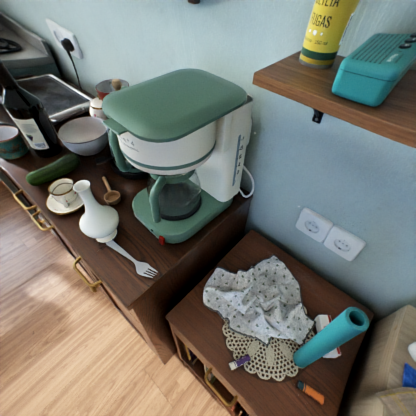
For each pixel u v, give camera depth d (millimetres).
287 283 715
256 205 804
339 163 541
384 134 302
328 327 432
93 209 555
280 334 614
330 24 349
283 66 390
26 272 1405
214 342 614
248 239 811
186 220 627
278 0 451
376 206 537
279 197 716
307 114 529
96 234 570
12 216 1651
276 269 741
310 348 502
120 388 1084
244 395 549
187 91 486
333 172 562
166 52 702
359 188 541
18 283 1365
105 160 763
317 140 546
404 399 480
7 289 1346
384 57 297
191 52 643
